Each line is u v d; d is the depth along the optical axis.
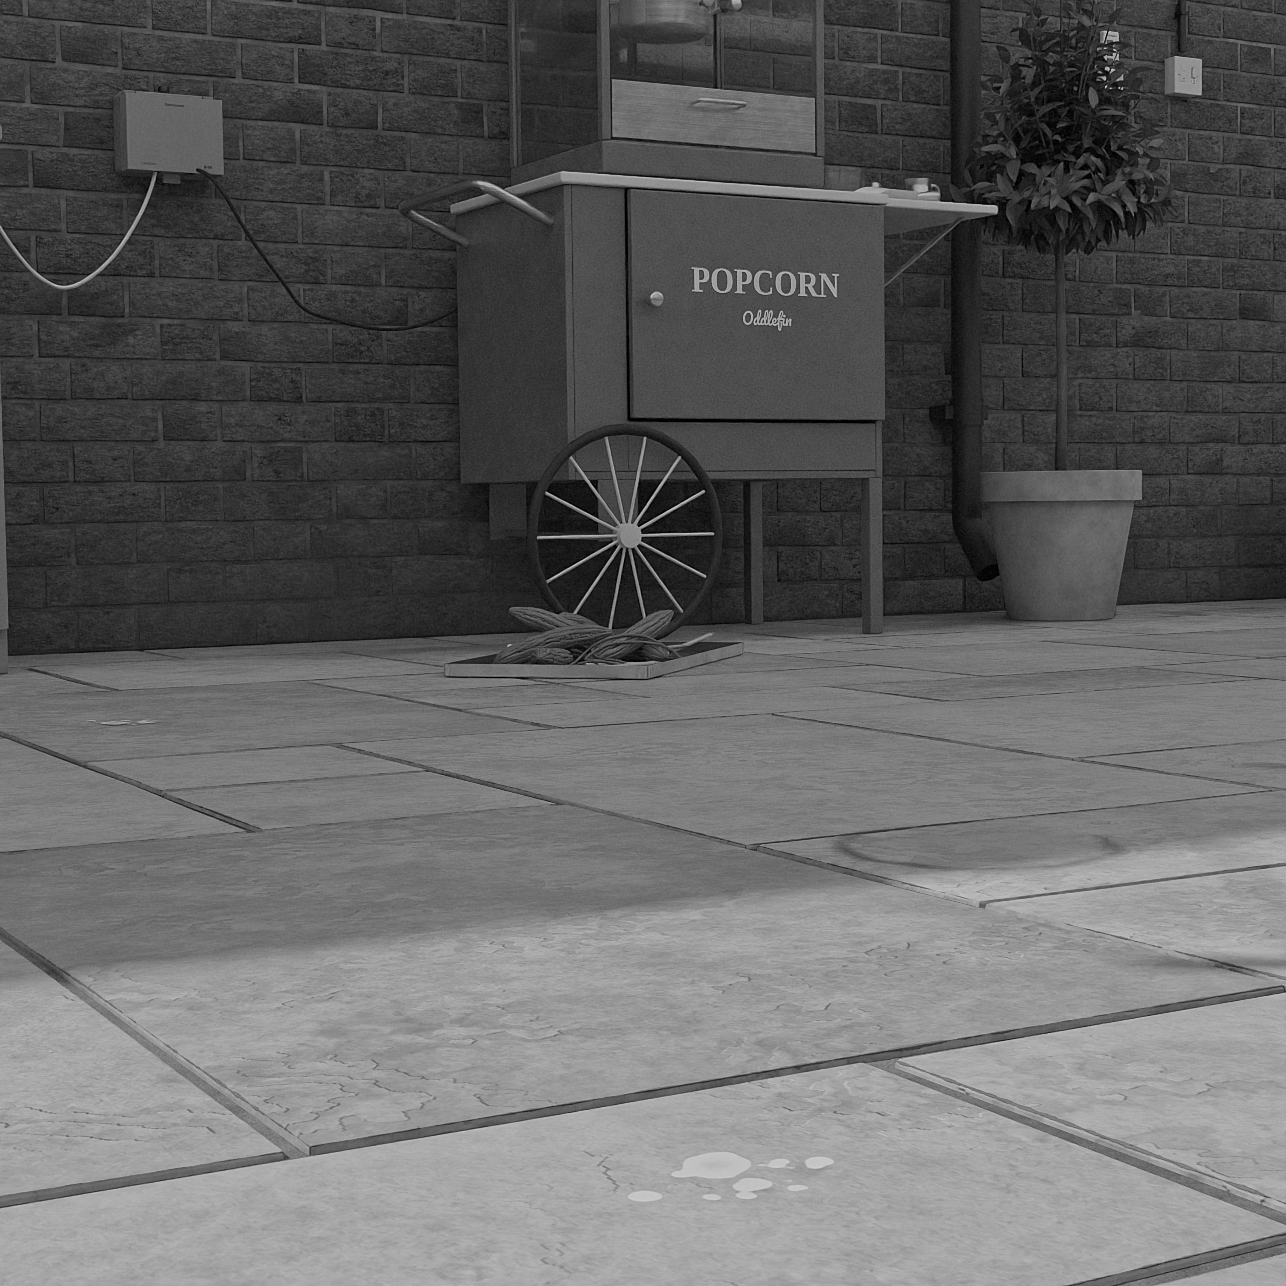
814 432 4.107
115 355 3.974
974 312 4.808
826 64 4.696
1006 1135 0.894
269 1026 1.098
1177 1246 0.760
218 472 4.079
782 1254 0.757
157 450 4.020
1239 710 2.626
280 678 3.310
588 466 3.875
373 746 2.360
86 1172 0.860
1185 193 5.219
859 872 1.534
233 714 2.747
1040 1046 1.039
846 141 4.730
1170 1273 0.745
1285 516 5.433
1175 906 1.383
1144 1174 0.841
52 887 1.510
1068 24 4.511
